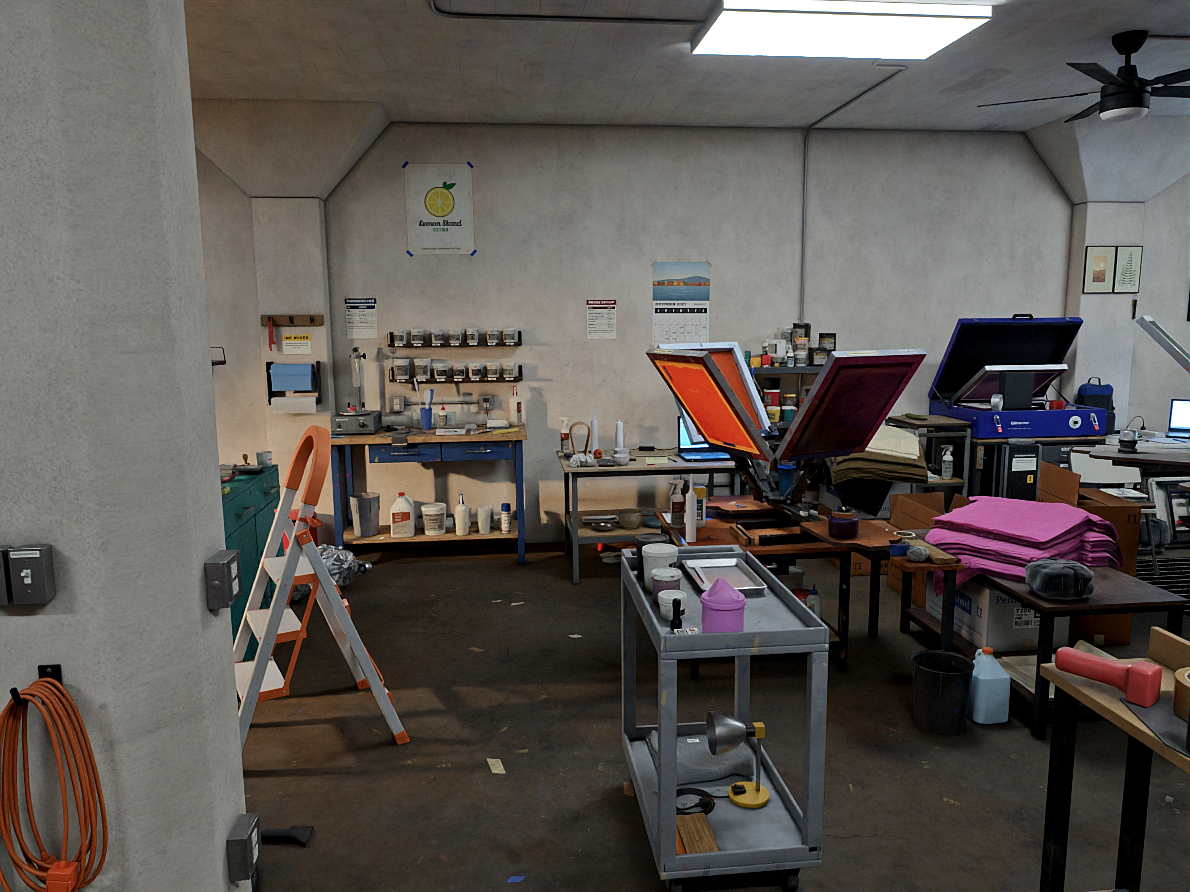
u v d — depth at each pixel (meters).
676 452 5.814
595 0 3.588
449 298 6.012
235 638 3.762
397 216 5.892
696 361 3.710
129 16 1.600
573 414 6.233
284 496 3.494
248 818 2.019
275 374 5.667
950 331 6.461
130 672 1.705
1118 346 6.455
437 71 4.608
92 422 1.610
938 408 6.309
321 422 5.879
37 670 1.659
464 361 6.089
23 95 1.508
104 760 1.699
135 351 1.660
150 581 1.720
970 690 3.522
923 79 4.856
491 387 6.137
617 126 5.967
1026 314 6.011
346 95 5.090
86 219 1.573
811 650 2.292
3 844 1.735
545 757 3.264
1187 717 1.107
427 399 5.826
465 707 3.687
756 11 3.585
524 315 6.088
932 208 6.305
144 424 1.685
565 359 6.167
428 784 3.084
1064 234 6.448
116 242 1.616
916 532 4.391
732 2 3.567
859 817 2.858
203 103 5.152
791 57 4.415
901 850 2.681
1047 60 4.509
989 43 4.214
